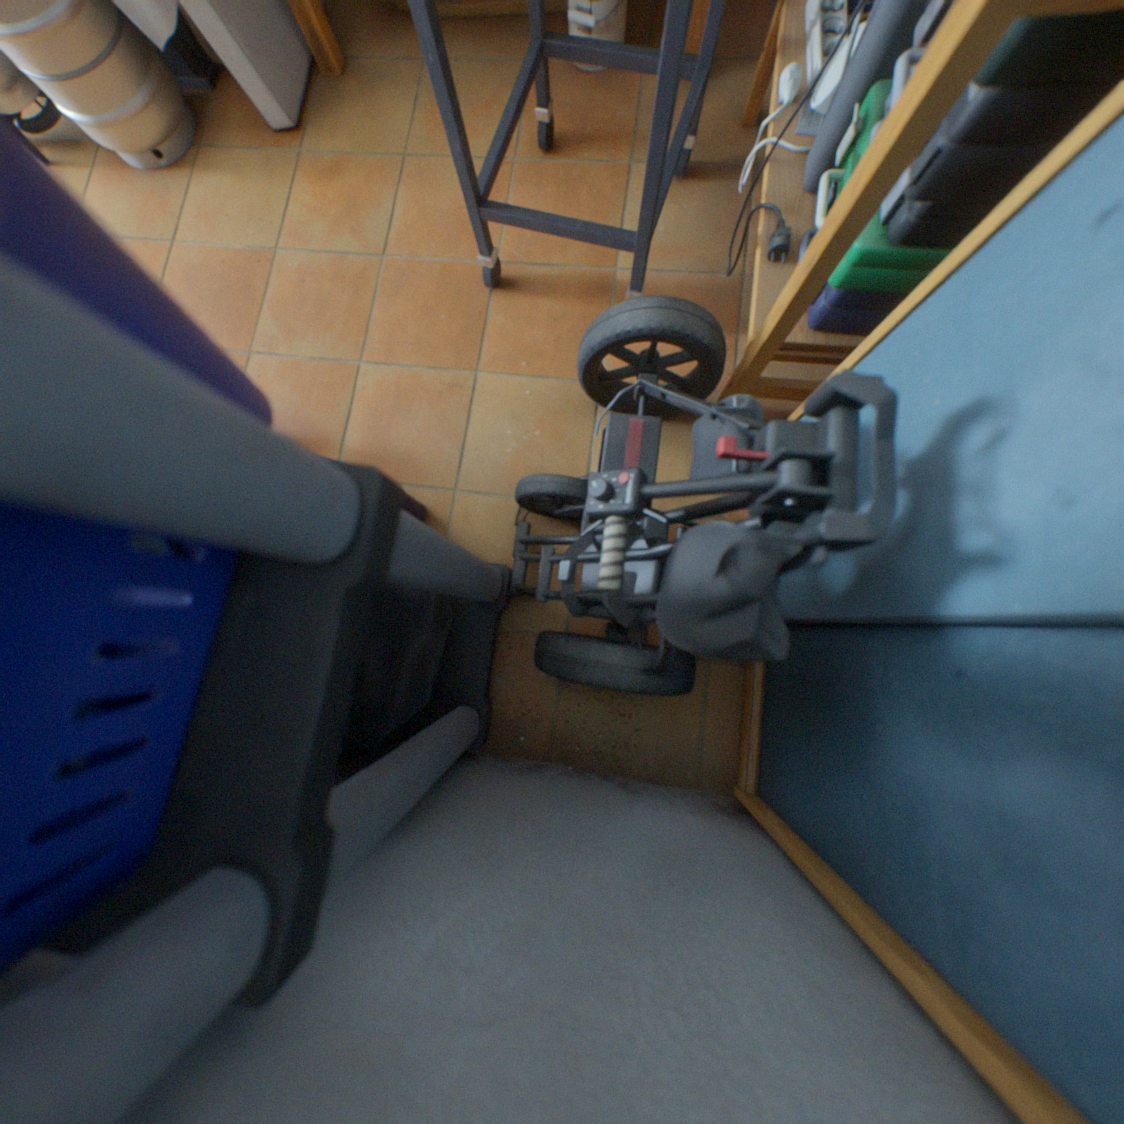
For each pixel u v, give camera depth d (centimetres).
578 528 93.4
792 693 69.8
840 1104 29.6
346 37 119.9
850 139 61.2
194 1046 27.5
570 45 87.8
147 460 16.4
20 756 20.1
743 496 48.3
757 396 83.3
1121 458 28.7
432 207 109.3
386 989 33.2
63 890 23.4
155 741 27.3
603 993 35.5
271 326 108.2
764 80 95.5
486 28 116.1
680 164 99.8
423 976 34.7
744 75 106.9
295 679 30.1
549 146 107.5
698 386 81.3
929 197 48.6
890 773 46.8
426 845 52.5
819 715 61.5
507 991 34.2
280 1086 26.2
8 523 18.0
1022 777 33.6
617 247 82.1
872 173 42.3
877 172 42.1
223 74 121.7
